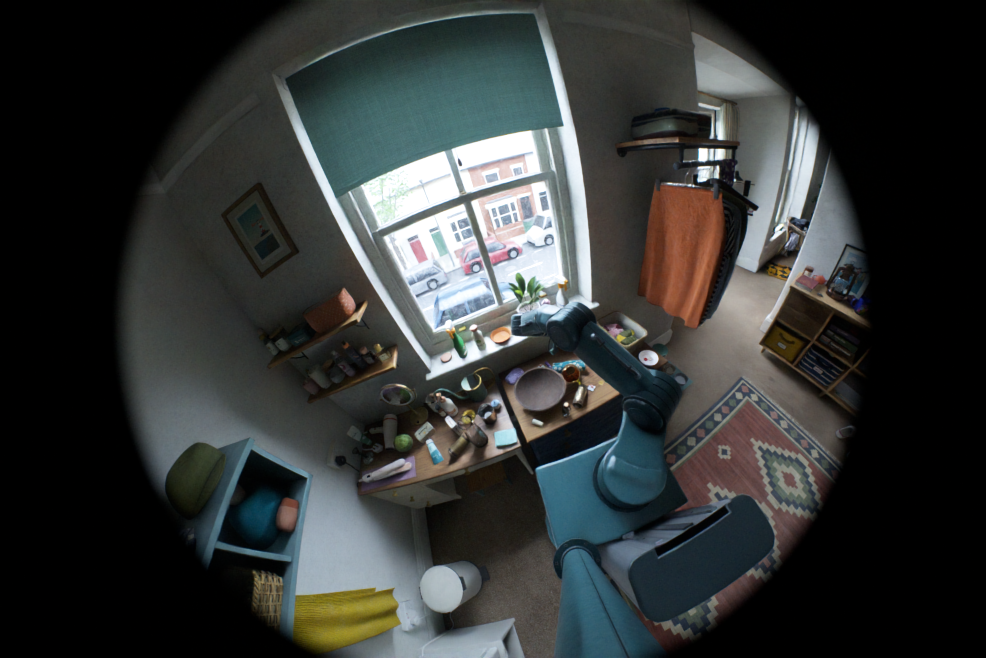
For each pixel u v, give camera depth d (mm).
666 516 246
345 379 843
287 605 159
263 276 583
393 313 901
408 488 897
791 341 918
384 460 944
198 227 393
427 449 955
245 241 499
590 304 1172
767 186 1357
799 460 553
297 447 656
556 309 481
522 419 955
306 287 690
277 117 357
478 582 770
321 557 443
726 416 1061
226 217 425
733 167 561
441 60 444
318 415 867
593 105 606
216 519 159
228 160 348
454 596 592
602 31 415
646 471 277
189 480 173
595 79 541
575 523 301
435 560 952
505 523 1094
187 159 259
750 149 1330
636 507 283
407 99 497
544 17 380
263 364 657
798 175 1249
